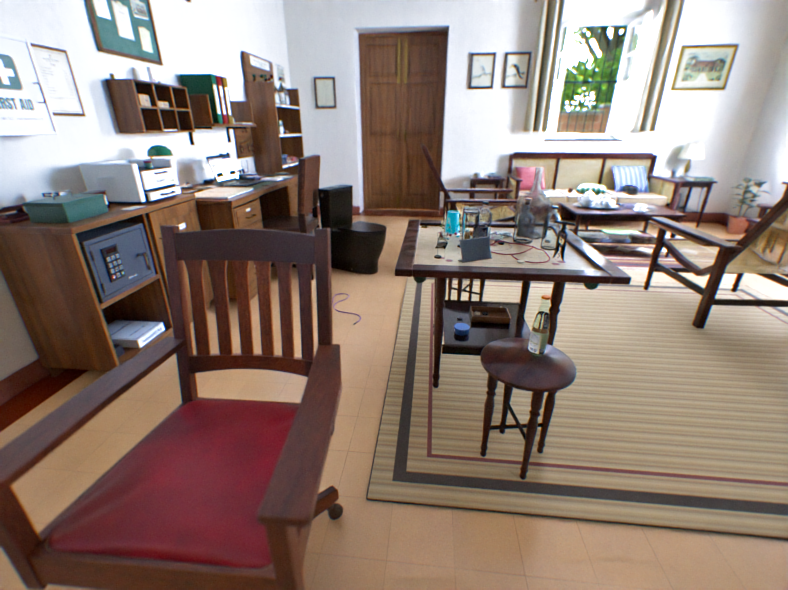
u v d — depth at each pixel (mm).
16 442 717
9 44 1656
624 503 1319
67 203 1701
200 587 682
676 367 2064
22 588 1083
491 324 2011
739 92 4720
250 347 1094
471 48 4827
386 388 1901
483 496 1344
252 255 1028
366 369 2060
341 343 2308
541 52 4656
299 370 1079
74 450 1545
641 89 4712
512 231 2112
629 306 2767
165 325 2330
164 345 1035
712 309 2720
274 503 600
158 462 838
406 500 1330
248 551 683
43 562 694
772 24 4429
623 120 4862
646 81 4645
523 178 5133
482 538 1213
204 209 2533
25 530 687
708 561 1148
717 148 4984
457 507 1305
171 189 2296
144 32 2572
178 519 721
